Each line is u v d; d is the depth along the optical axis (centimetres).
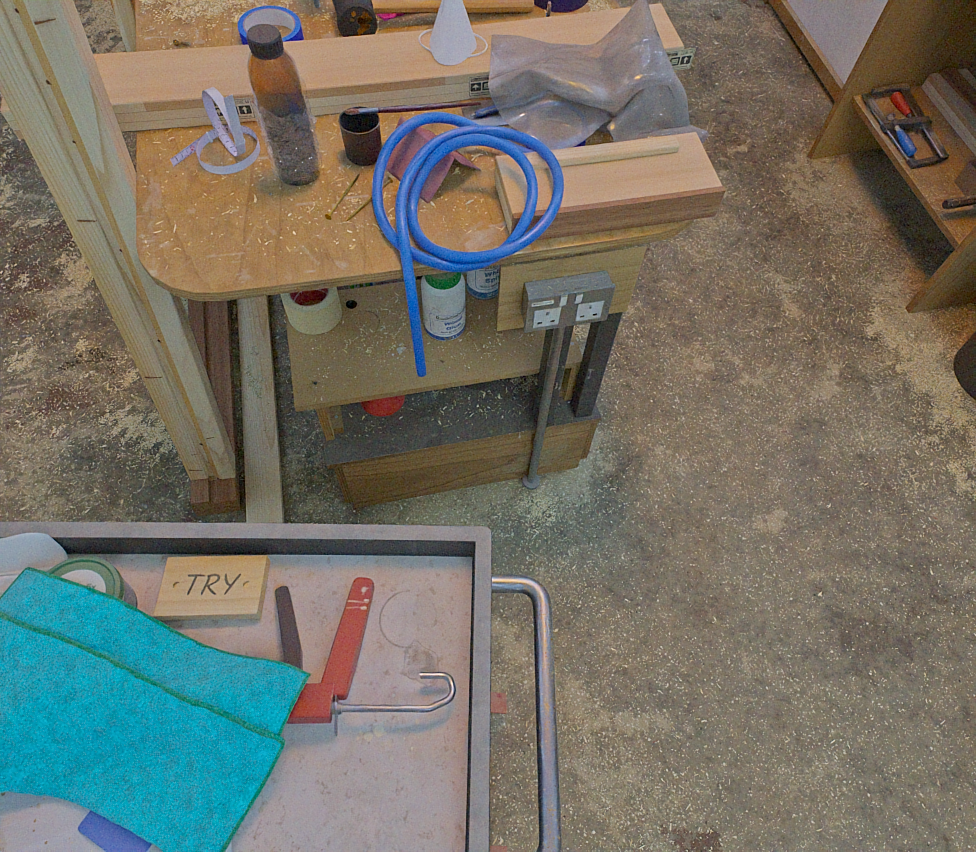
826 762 150.4
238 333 197.4
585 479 180.6
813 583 169.2
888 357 203.2
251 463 177.4
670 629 162.4
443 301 139.7
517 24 118.4
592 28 118.5
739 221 228.5
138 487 175.4
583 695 154.6
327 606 83.4
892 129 215.5
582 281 116.1
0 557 82.6
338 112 112.6
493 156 109.4
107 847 71.1
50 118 89.9
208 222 100.2
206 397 142.4
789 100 258.6
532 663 157.4
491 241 100.7
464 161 106.1
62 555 84.4
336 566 85.8
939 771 150.7
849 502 180.1
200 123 109.5
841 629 164.1
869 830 144.8
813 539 174.8
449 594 84.6
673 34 118.3
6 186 223.3
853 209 232.3
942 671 160.6
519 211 97.6
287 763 75.3
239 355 196.0
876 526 177.2
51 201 221.3
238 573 83.0
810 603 166.8
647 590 166.7
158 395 138.8
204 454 161.8
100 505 172.8
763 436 188.9
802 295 213.8
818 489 181.6
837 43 257.3
